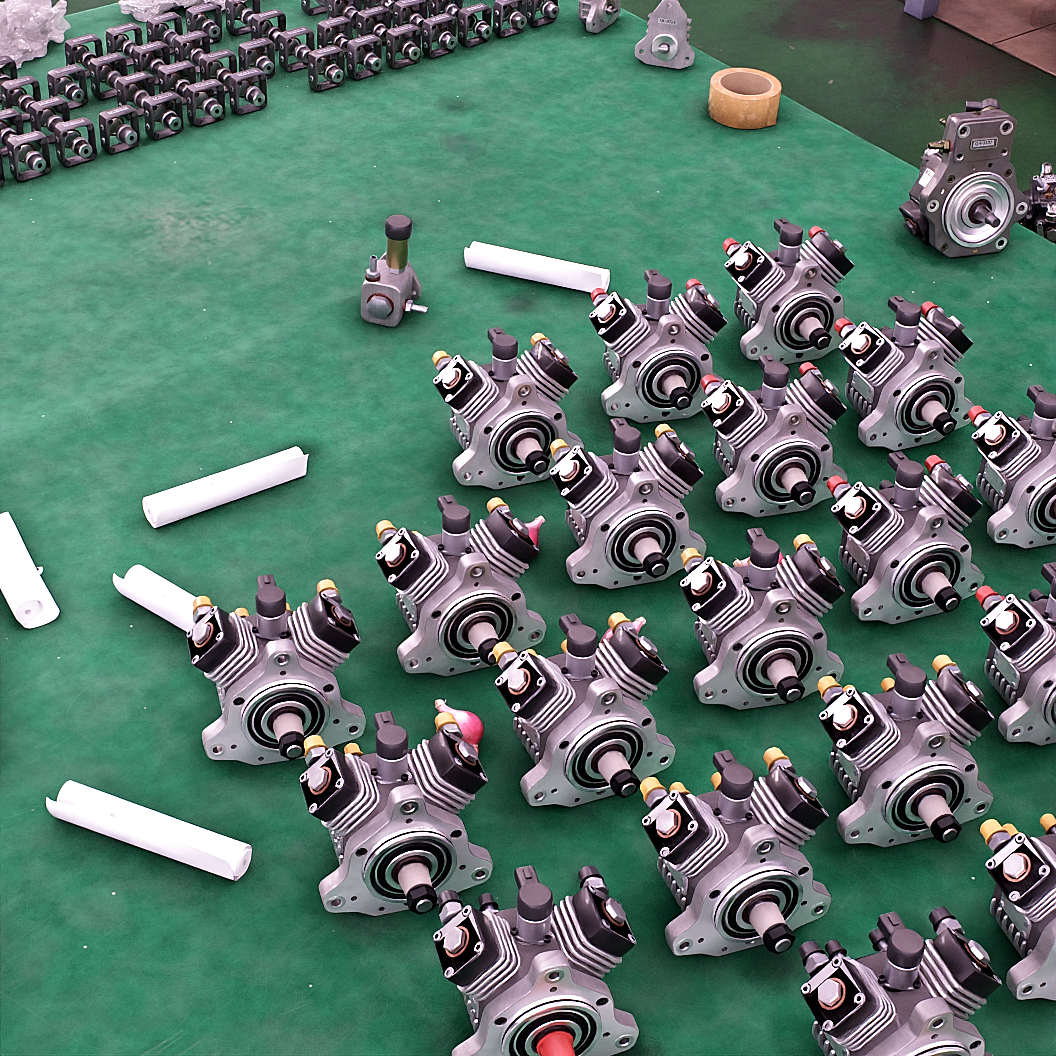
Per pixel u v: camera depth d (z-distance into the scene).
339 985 1.604
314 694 1.749
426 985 1.608
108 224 2.536
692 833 1.583
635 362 2.193
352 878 1.625
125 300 2.395
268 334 2.348
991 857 1.605
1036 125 3.232
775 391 2.082
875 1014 1.463
